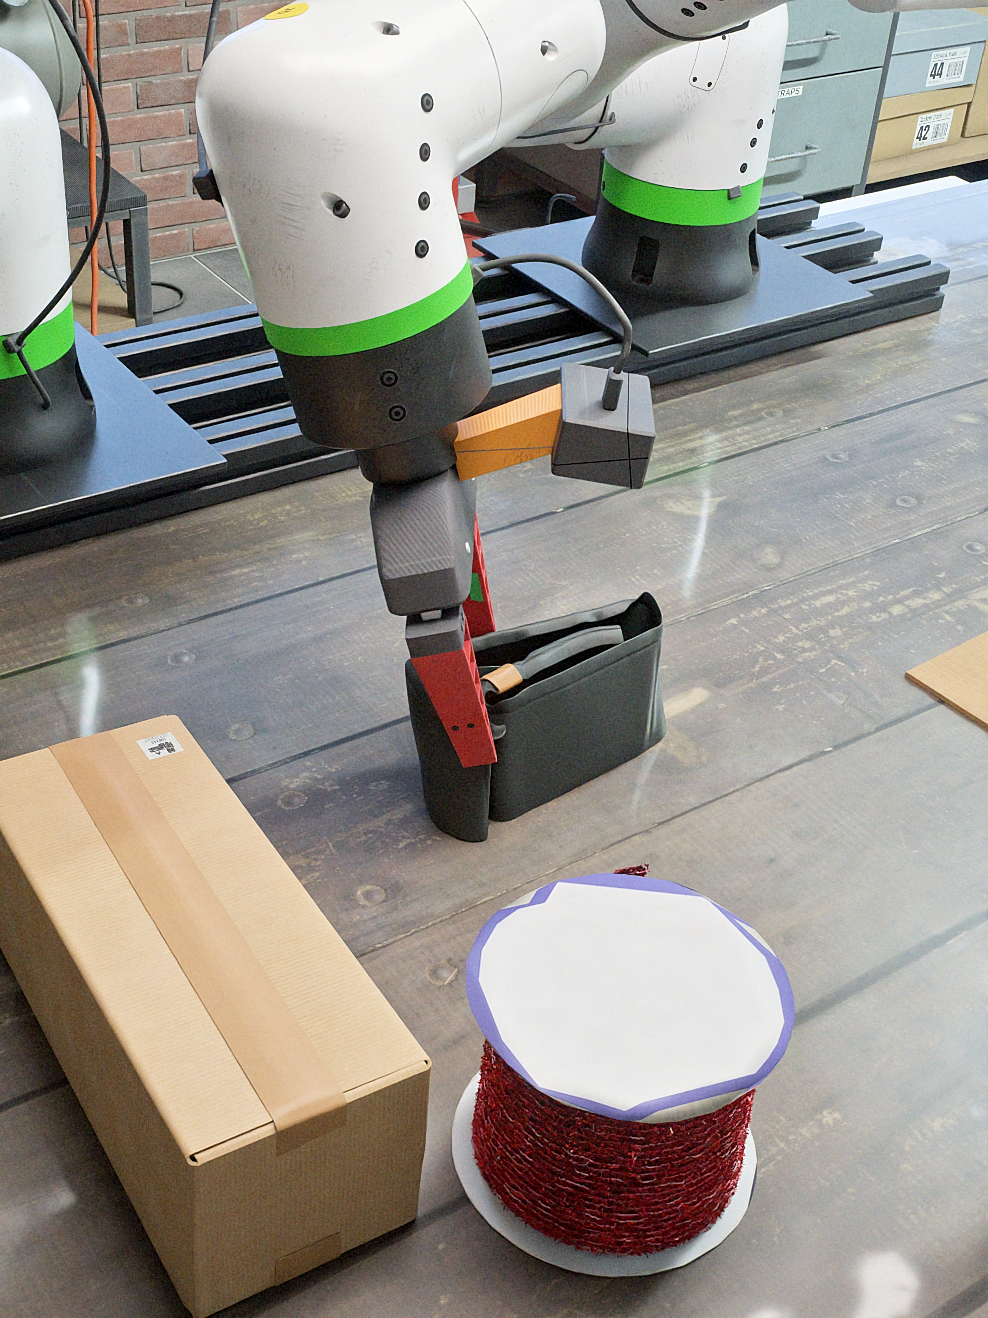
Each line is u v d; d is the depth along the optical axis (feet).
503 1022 2.347
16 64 3.557
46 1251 2.401
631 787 3.307
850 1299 2.427
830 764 3.407
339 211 2.503
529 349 4.529
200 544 3.901
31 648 3.538
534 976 2.420
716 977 2.444
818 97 11.738
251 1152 2.183
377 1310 2.362
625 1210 2.407
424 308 2.624
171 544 3.893
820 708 3.555
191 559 3.848
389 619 3.710
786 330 4.924
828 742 3.464
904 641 3.776
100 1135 2.525
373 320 2.600
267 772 3.270
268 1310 2.351
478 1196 2.520
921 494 4.314
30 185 3.528
